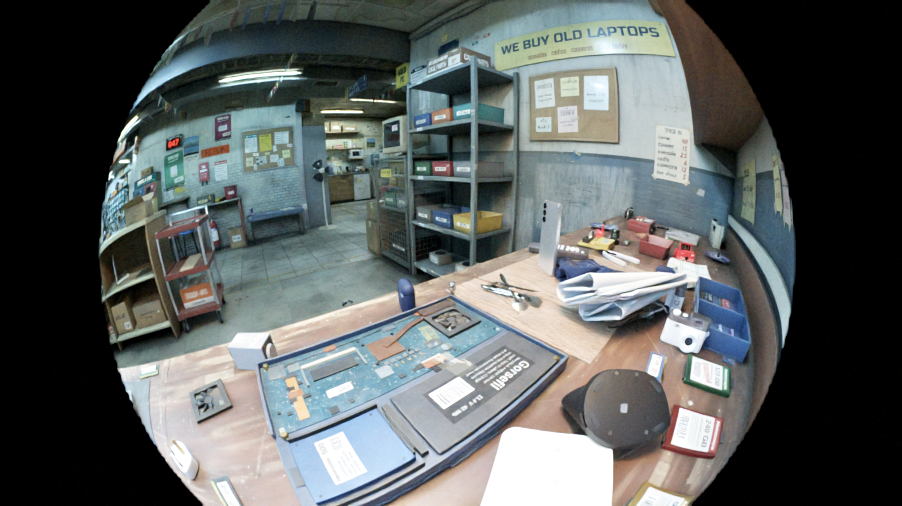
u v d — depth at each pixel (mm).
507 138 1883
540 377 279
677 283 355
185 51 899
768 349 137
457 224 1904
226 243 3486
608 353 328
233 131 3090
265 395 238
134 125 1120
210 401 210
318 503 130
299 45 1773
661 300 452
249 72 2239
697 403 198
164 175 2416
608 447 171
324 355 317
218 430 179
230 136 3082
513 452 189
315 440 190
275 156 3678
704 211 967
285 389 252
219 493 96
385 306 473
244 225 3609
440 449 195
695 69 237
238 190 3431
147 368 197
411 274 2500
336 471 163
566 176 1602
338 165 7491
